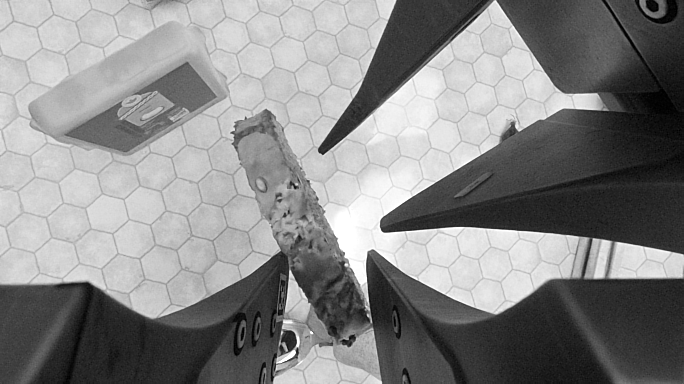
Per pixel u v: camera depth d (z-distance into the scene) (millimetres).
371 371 311
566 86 116
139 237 356
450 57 400
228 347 66
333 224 378
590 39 87
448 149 396
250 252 367
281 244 118
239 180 369
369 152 385
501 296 395
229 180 368
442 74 398
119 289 352
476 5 67
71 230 349
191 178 364
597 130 89
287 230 118
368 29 391
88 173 353
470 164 131
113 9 362
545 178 84
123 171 357
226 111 370
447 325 58
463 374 53
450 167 395
